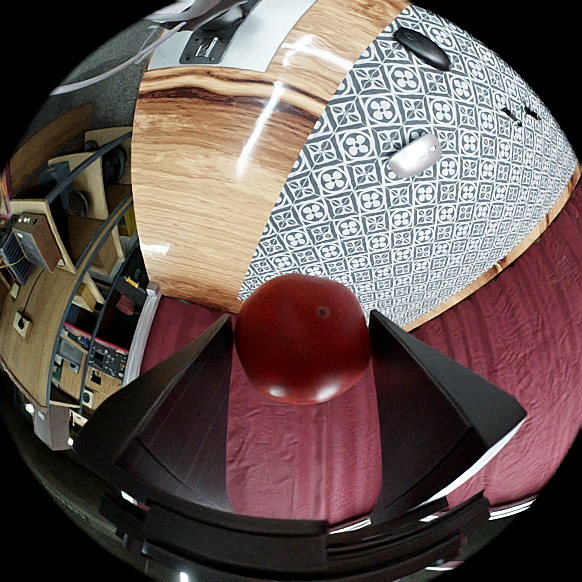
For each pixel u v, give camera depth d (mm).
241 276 566
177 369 51
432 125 190
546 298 256
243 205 372
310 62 138
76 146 431
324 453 604
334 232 425
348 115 214
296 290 74
